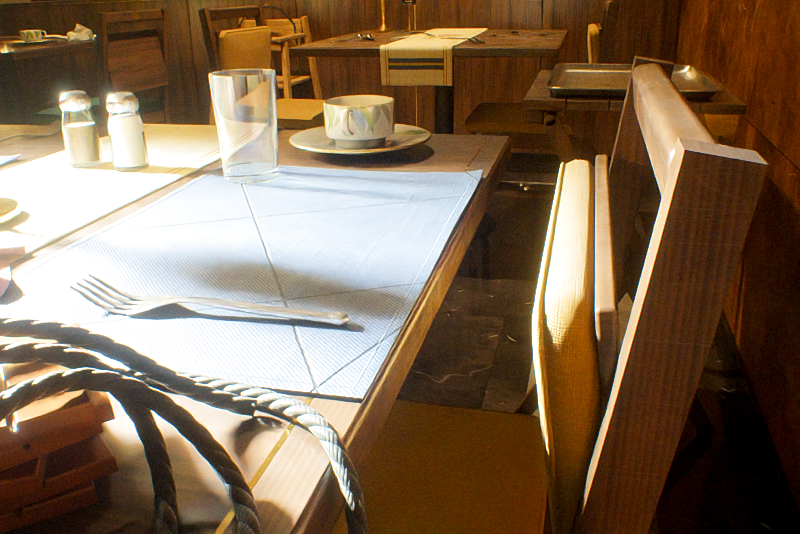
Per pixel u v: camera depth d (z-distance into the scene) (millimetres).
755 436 1465
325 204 674
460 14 3588
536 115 1454
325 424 322
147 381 376
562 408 385
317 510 293
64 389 273
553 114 1421
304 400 362
